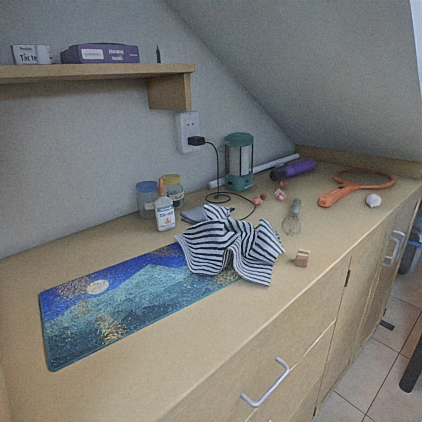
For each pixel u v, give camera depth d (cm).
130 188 83.9
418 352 101.6
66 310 48.7
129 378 36.8
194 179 99.9
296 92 90.7
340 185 90.6
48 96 62.3
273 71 84.7
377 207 80.7
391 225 84.9
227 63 91.4
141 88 76.4
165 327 44.5
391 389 112.5
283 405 66.9
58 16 58.8
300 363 65.0
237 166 94.9
